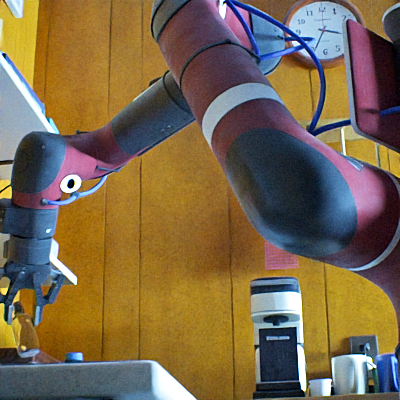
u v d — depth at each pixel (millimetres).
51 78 2662
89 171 1554
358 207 999
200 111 1091
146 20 2701
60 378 1064
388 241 1051
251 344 2291
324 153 999
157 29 1227
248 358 2278
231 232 2412
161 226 2442
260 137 1007
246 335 2301
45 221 1499
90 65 2663
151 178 2500
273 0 2676
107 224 2462
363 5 2634
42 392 1062
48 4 2766
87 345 2339
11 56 2478
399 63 1143
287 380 2012
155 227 2443
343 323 2284
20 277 1527
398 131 1109
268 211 976
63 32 2719
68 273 2131
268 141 1001
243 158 1007
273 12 2660
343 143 2427
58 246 2454
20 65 2554
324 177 974
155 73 2626
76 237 2458
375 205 1022
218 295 2350
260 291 2002
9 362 1741
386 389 1890
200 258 2394
